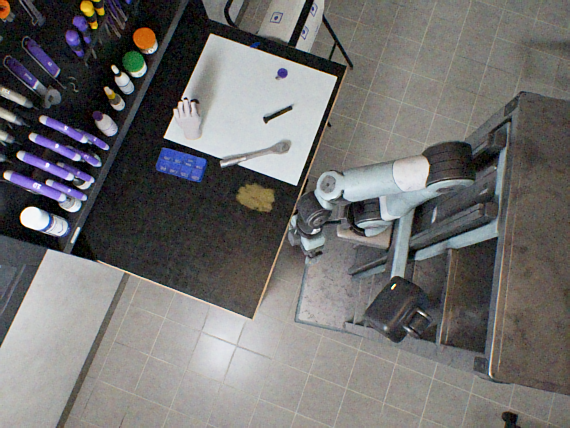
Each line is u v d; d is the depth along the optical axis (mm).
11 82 1019
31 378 1738
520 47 2679
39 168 1015
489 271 973
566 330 725
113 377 2283
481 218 807
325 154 2533
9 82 1014
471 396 2280
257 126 1605
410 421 2253
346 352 2317
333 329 2206
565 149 788
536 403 2276
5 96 884
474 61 2658
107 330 2329
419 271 1232
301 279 2391
